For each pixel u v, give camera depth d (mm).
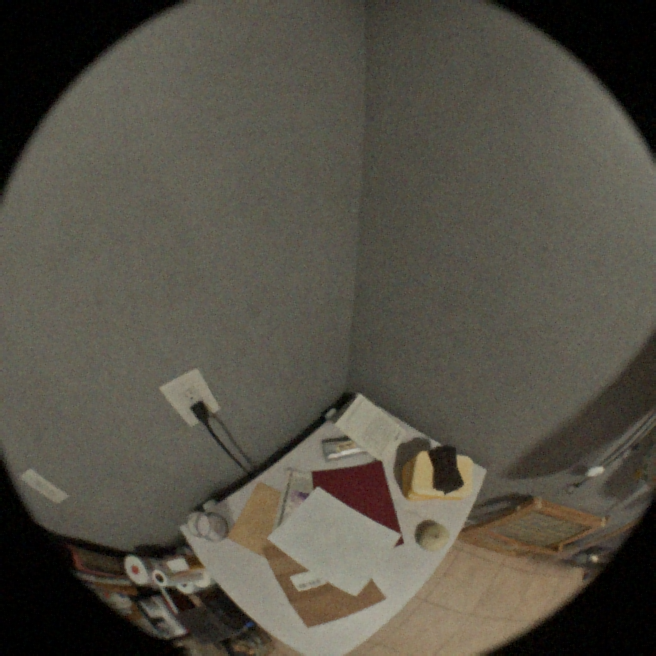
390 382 662
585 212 130
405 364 587
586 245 155
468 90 153
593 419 188
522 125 134
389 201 413
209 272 277
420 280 452
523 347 324
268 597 165
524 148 162
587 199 115
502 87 102
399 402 670
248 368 419
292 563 265
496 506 484
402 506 410
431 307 460
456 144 249
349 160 372
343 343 689
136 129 83
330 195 387
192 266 251
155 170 142
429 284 440
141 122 82
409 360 571
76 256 99
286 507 405
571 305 217
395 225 433
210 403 361
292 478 481
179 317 263
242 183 248
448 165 285
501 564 330
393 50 156
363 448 541
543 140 123
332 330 607
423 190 349
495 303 345
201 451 381
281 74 158
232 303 333
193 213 216
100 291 146
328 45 141
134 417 228
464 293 388
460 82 149
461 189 295
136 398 229
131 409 222
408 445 578
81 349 134
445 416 549
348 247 506
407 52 146
